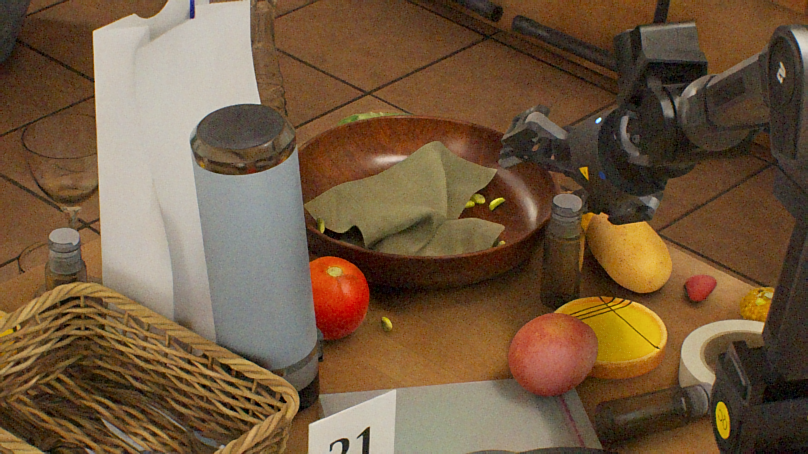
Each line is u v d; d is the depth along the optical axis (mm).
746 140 1740
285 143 1728
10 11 3813
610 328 1957
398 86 3917
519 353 1850
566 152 1906
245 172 1717
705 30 3802
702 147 1710
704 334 1935
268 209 1740
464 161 2154
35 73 3913
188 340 1820
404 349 1945
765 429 1617
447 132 2162
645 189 1862
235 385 1838
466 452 1807
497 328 1977
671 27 1793
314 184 2114
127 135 1861
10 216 3521
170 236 1849
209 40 1854
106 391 1868
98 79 1832
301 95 3879
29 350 1856
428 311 1995
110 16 4104
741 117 1621
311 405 1873
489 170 2144
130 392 1847
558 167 1920
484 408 1857
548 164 1929
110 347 1885
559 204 1960
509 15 4077
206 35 1850
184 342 1825
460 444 1816
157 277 1877
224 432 1820
